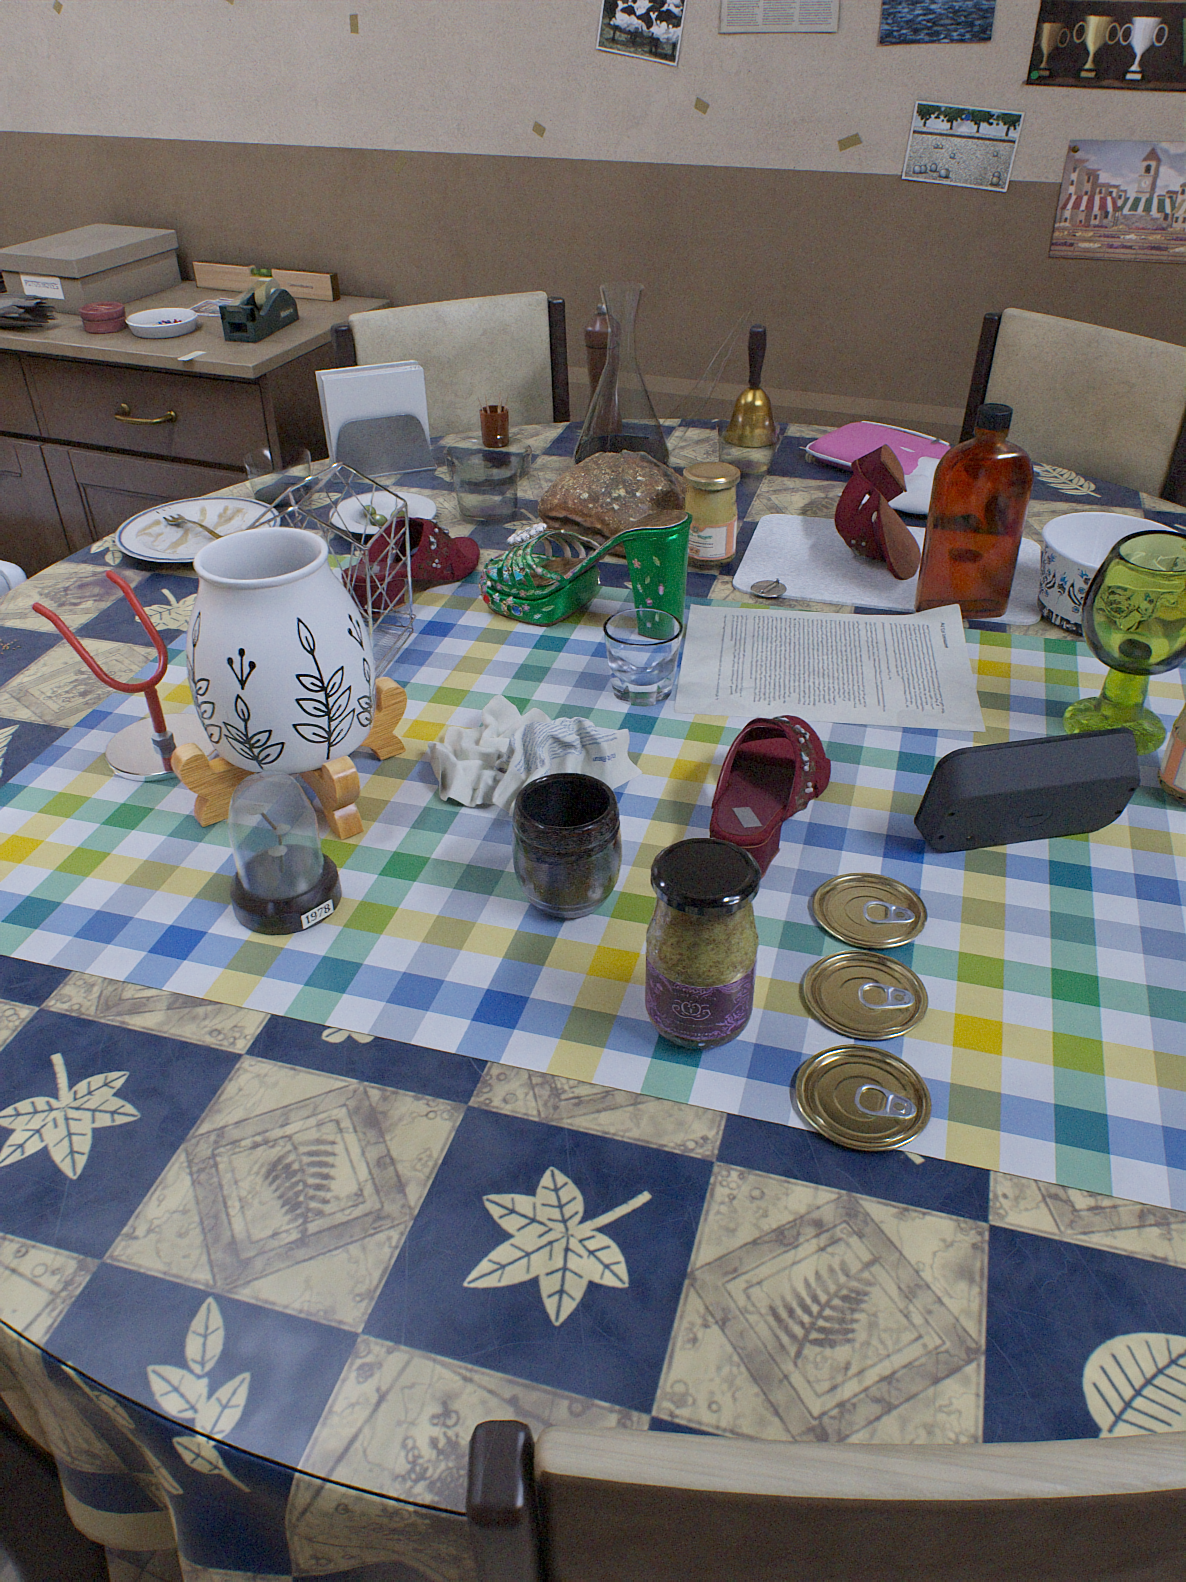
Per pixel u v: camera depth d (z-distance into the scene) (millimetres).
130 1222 684
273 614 883
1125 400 1540
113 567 1389
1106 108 1636
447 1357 616
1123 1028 791
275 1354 619
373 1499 563
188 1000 825
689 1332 626
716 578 1344
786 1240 668
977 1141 720
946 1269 653
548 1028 798
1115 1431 582
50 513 2229
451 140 1996
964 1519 413
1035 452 1667
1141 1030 789
